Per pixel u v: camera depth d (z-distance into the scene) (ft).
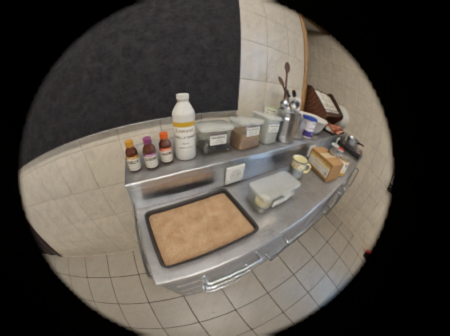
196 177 1.776
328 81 3.568
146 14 0.961
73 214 2.275
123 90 1.612
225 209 1.677
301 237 4.073
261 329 1.538
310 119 2.295
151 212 1.562
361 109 2.667
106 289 2.378
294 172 2.126
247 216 1.535
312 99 2.941
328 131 3.052
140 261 3.496
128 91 1.653
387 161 1.912
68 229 2.373
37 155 1.268
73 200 2.138
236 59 1.933
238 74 2.115
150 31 1.215
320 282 2.413
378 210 2.322
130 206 2.843
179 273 1.078
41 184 1.564
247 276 3.214
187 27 1.353
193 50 1.637
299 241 3.963
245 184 2.092
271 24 1.615
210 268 1.133
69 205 2.133
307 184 2.061
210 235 1.396
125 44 1.203
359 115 2.861
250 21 1.526
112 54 1.215
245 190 1.992
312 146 2.565
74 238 2.592
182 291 1.646
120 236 3.233
